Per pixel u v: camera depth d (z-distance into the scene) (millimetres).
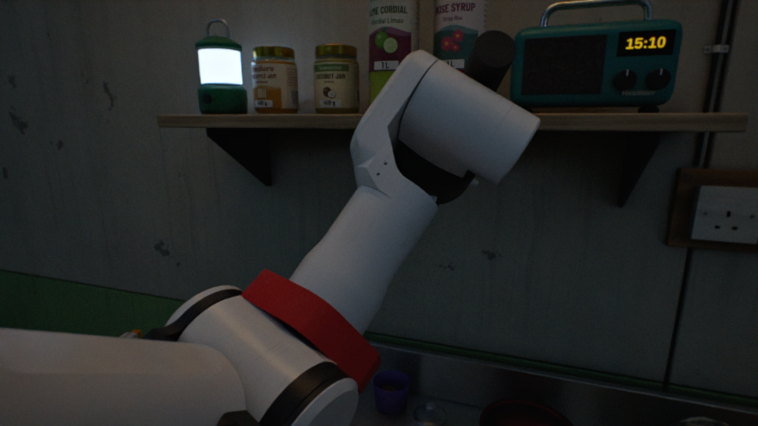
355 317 315
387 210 323
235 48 781
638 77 599
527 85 646
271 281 324
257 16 896
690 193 703
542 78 637
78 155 1160
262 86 742
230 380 252
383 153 330
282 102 750
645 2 599
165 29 978
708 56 664
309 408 250
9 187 1286
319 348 296
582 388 806
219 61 770
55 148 1183
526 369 844
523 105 666
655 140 553
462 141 344
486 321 884
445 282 894
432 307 917
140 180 1108
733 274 720
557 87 633
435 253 887
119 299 1239
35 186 1246
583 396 809
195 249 1100
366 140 332
